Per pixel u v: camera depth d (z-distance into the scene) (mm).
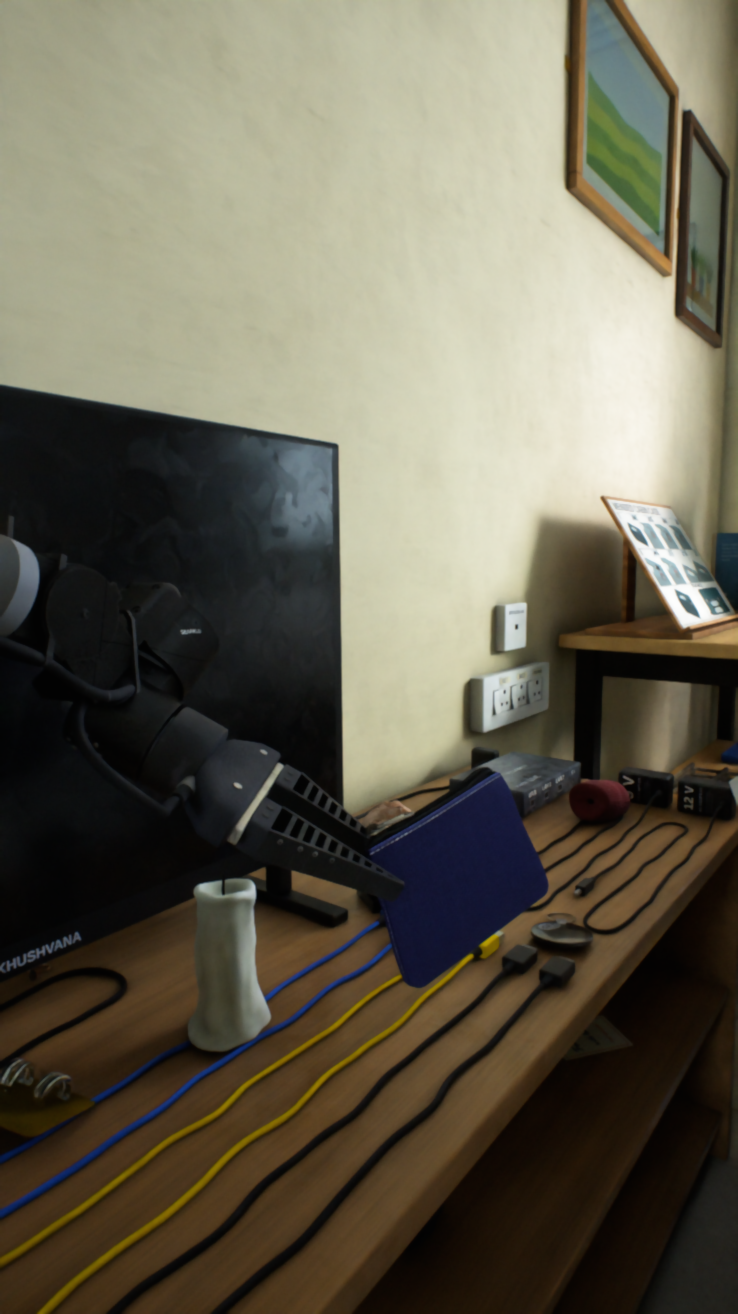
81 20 720
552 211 1496
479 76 1260
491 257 1329
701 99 2161
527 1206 755
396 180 1108
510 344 1402
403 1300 660
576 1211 748
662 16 1883
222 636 709
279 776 499
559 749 1700
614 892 822
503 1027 584
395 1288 671
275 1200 433
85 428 587
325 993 636
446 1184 460
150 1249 403
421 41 1131
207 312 858
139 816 651
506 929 748
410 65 1115
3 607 379
